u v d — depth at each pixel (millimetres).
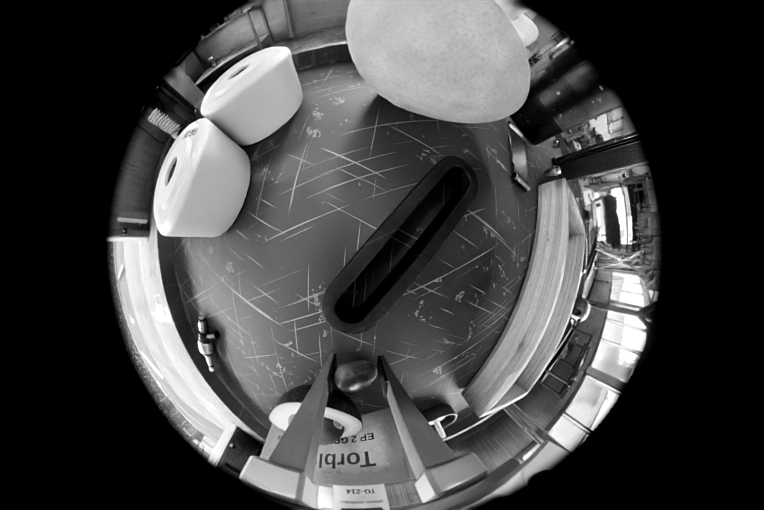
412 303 112
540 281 108
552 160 157
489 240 123
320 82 94
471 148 120
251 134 74
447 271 116
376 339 109
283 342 96
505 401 88
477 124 122
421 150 111
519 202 132
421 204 112
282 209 96
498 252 126
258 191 91
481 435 936
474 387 112
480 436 923
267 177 92
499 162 127
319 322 101
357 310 98
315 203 100
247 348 89
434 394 121
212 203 55
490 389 93
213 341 78
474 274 121
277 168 94
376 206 107
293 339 98
